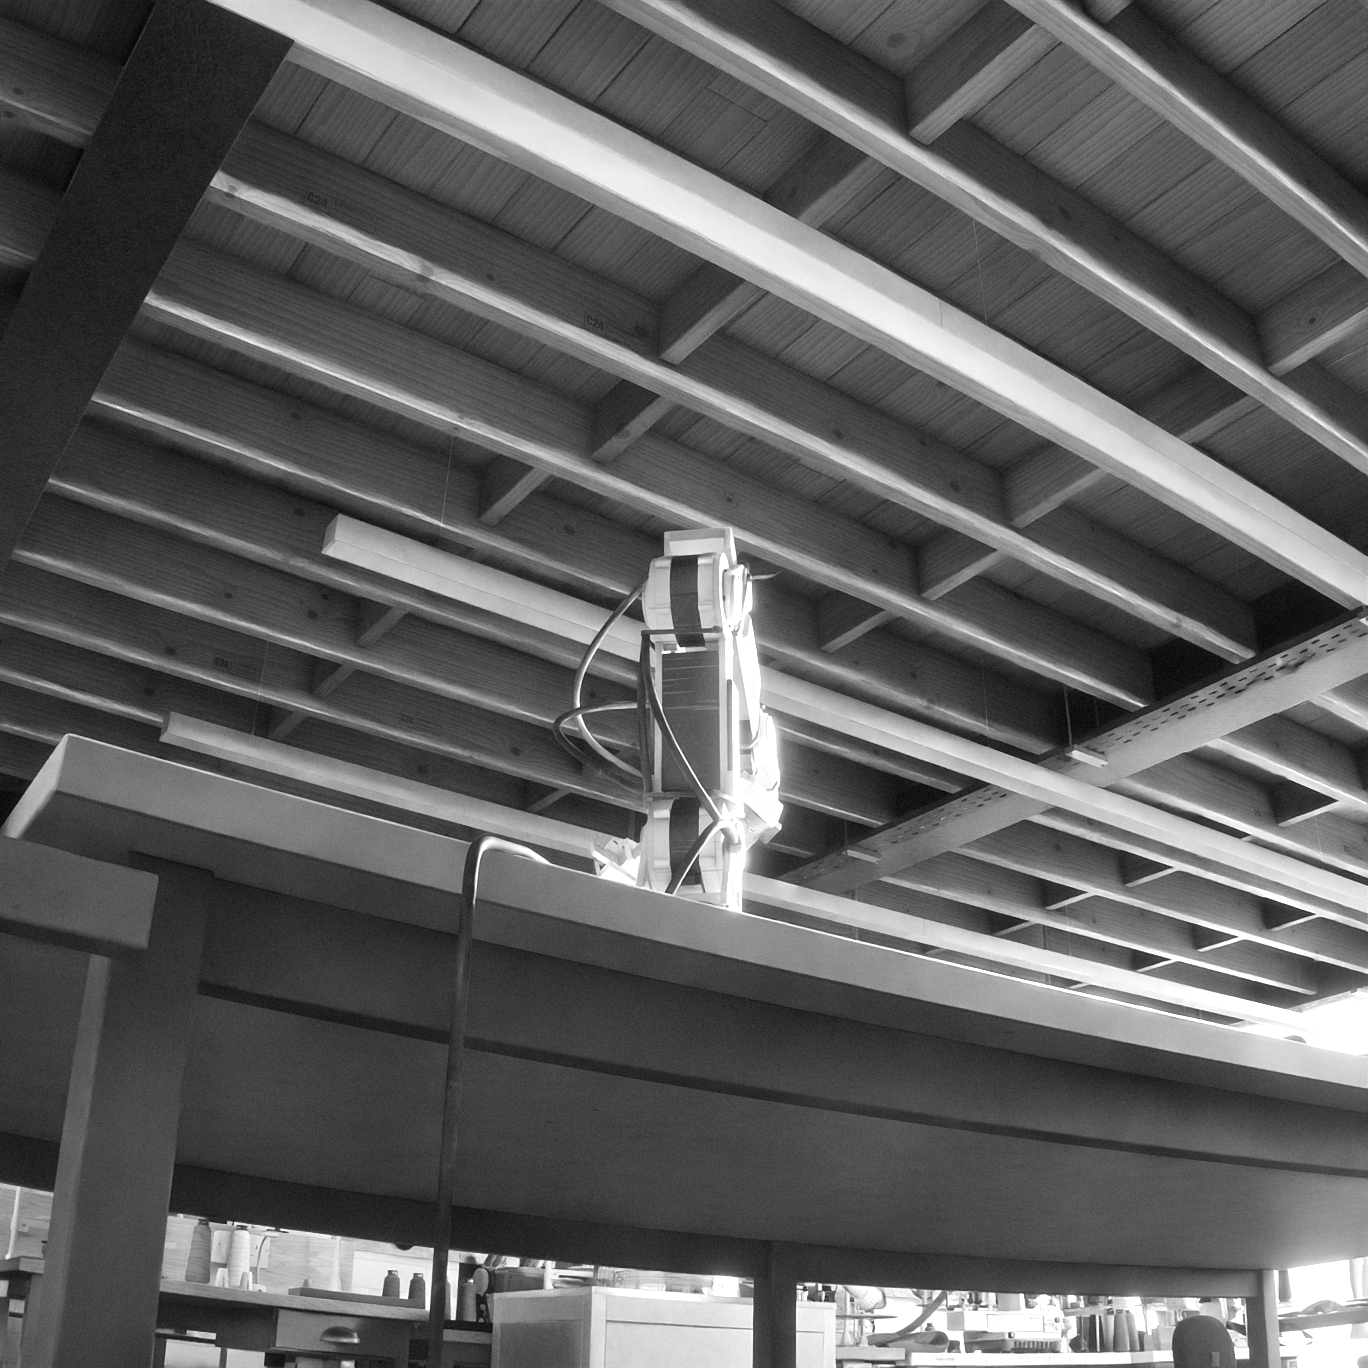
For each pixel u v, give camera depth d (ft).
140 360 10.301
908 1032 3.427
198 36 7.043
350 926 2.719
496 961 2.871
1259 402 9.939
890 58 8.079
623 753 15.347
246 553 11.754
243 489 11.863
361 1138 4.994
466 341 10.401
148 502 11.304
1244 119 7.924
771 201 8.933
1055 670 13.187
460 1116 4.535
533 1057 2.912
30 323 9.024
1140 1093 3.830
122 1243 2.224
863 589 12.043
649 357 9.735
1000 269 9.599
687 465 11.371
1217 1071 3.849
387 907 2.717
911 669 13.918
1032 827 17.988
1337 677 12.879
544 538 11.903
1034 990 3.363
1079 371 10.499
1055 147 8.616
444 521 11.380
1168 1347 16.117
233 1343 11.307
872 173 8.251
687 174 7.156
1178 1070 3.828
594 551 12.162
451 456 11.642
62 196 8.959
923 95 7.960
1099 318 9.980
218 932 2.563
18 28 7.734
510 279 9.261
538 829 14.768
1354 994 21.524
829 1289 16.759
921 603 12.394
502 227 9.383
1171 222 9.117
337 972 2.668
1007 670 14.586
